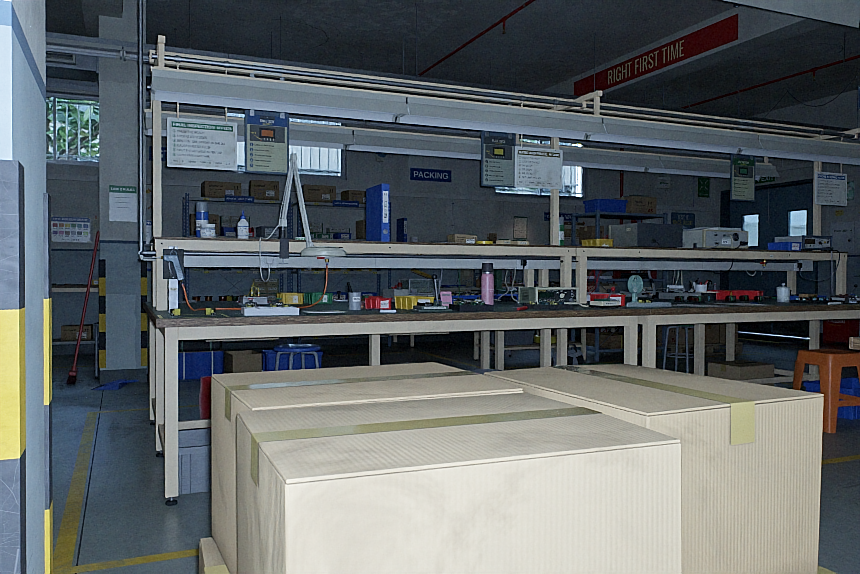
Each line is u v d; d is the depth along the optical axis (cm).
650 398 109.1
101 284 593.9
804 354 442.3
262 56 817.1
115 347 599.3
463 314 329.5
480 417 93.4
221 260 370.9
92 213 819.9
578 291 398.0
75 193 812.7
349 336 894.2
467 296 490.2
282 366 656.0
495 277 747.5
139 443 390.3
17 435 72.3
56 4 660.7
